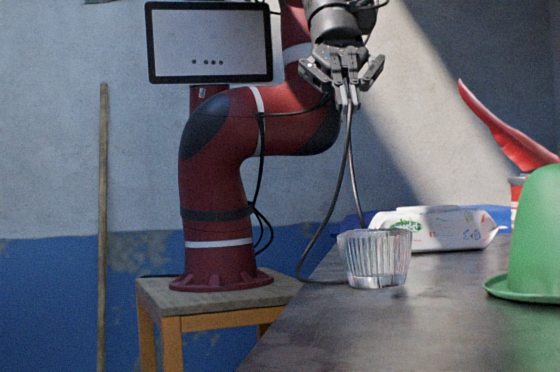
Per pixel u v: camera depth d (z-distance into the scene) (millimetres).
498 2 2287
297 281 1633
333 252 1432
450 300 869
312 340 708
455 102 2314
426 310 819
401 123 2338
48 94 2487
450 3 2306
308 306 884
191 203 1588
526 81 2284
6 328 2534
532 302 828
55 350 2513
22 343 2528
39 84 2490
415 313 806
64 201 2492
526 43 2280
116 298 2479
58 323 2508
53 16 2476
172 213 2444
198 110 1537
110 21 2451
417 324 751
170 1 1590
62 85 2479
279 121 1538
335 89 1155
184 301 1459
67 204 2491
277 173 2394
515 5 2281
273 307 1453
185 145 1553
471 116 2309
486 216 1328
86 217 2484
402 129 2338
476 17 2297
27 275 2517
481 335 688
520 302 832
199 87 1609
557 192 848
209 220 1583
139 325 1810
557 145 2262
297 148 1580
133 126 2452
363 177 2359
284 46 1628
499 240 1469
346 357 637
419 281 1021
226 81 1628
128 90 2450
